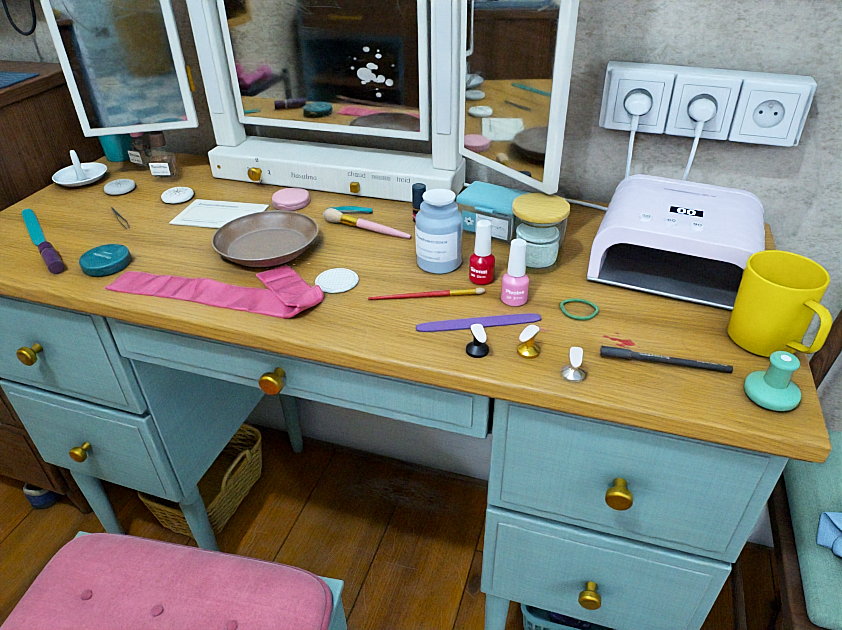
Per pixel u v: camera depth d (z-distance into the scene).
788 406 0.590
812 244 0.936
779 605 1.204
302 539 1.350
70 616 0.731
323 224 0.932
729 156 0.902
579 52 0.884
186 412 1.040
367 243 0.882
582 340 0.695
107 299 0.776
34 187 1.097
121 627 0.721
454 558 1.307
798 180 0.890
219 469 1.502
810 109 0.832
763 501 0.648
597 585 0.819
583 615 0.871
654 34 0.841
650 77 0.828
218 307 0.758
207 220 0.943
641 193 0.802
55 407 0.999
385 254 0.856
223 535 1.359
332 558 1.311
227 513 1.372
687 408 0.605
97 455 1.049
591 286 0.784
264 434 1.606
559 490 0.733
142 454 0.996
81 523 1.386
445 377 0.659
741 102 0.811
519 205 0.784
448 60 0.863
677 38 0.835
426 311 0.745
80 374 0.916
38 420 1.045
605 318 0.728
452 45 0.852
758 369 0.650
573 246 0.867
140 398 0.924
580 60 0.890
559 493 0.736
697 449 0.631
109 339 0.846
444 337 0.703
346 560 1.307
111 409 0.962
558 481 0.724
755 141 0.833
